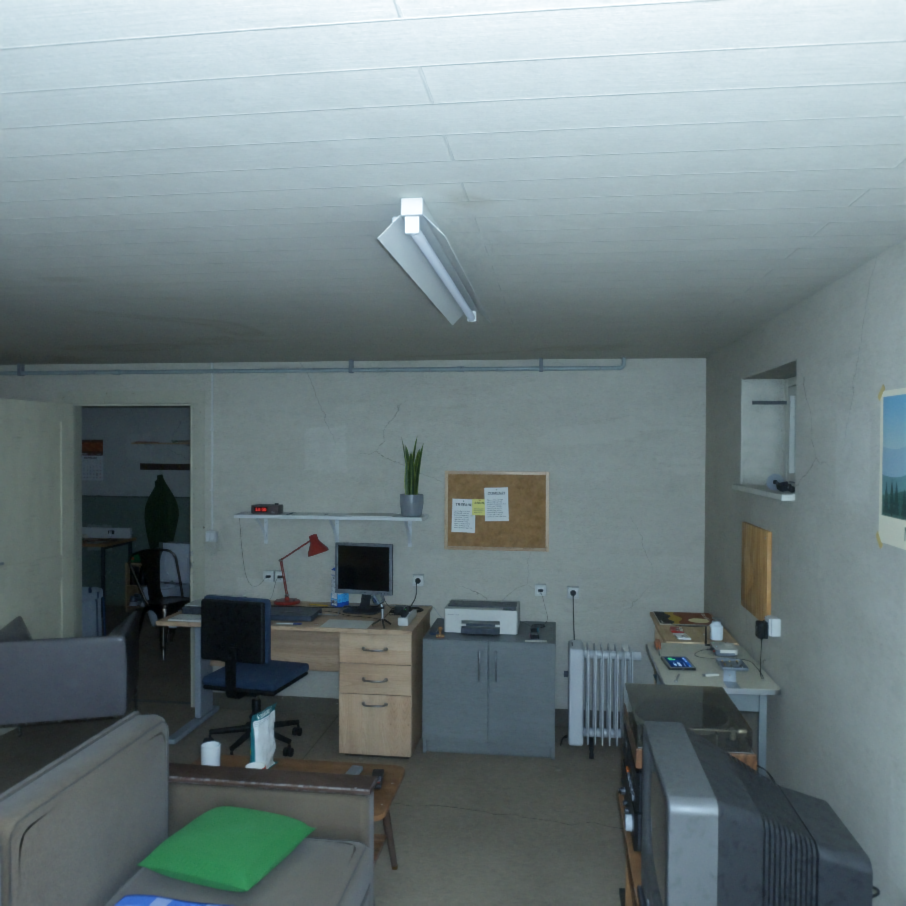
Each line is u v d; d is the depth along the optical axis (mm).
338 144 1413
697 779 1708
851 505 2384
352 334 3827
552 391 4868
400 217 1723
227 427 5143
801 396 2884
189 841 2375
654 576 4801
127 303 3007
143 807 2523
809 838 1690
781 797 1856
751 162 1488
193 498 5175
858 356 2335
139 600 8187
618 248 2144
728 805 1624
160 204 1767
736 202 1732
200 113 1280
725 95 1204
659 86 1177
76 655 4106
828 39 1034
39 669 4054
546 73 1138
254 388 5116
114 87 1186
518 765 4278
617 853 3346
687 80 1156
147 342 4150
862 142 1383
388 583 4735
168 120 1308
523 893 3042
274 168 1536
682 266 2351
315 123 1320
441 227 1948
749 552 3575
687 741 1930
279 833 2454
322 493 5065
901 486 2031
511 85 1177
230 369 5048
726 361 4175
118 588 8467
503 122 1313
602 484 4835
